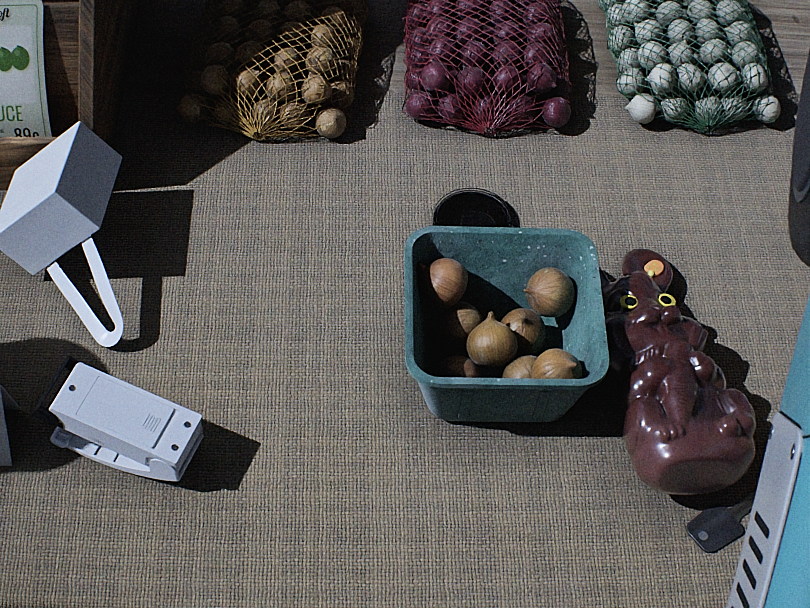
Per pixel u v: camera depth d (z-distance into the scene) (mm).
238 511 842
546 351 862
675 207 1007
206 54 1027
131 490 846
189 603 802
